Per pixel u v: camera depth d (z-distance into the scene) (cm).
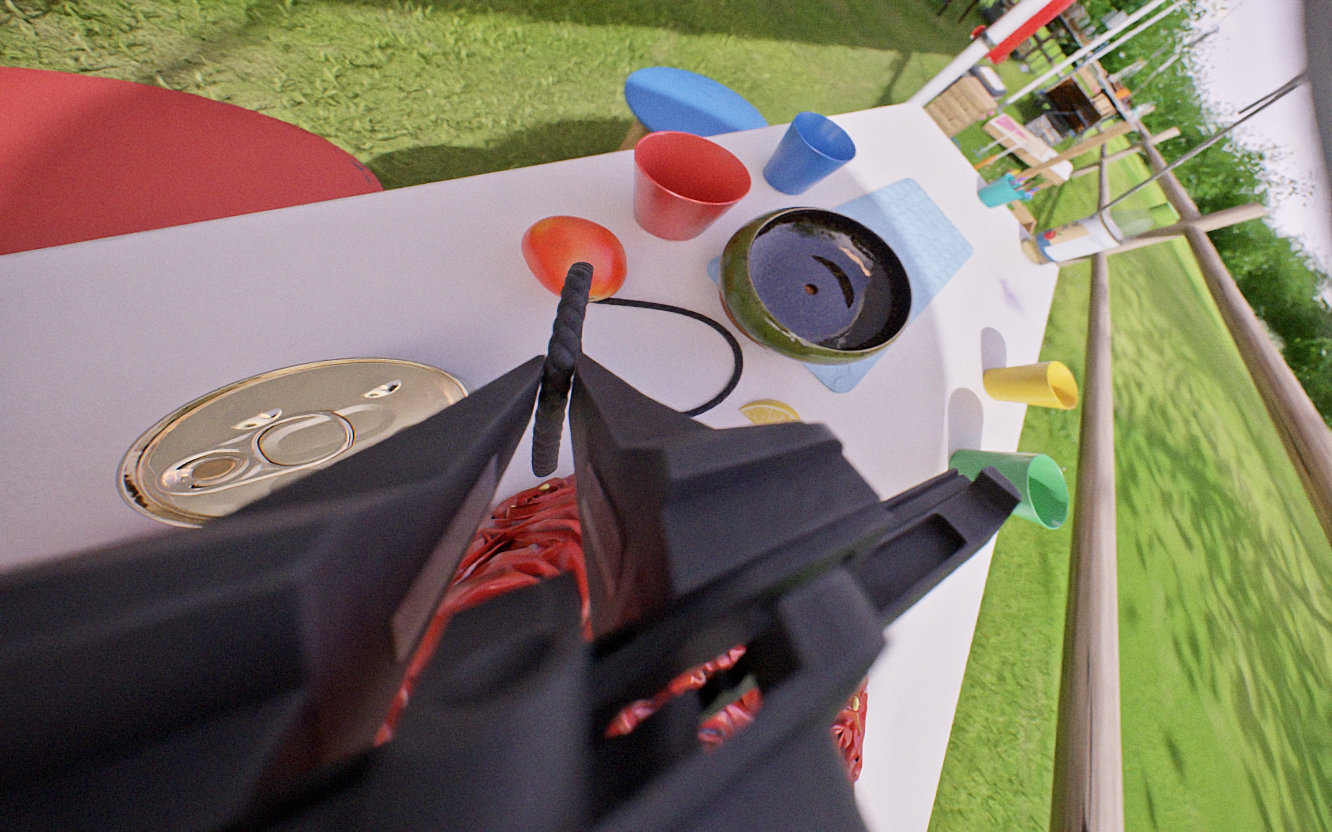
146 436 10.2
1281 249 1511.1
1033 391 37.5
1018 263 66.2
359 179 33.5
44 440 11.0
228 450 10.9
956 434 36.4
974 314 48.6
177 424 10.7
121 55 45.5
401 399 13.4
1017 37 88.9
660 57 101.7
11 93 24.7
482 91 69.6
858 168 46.1
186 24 49.9
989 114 299.5
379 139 56.7
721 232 29.3
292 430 11.8
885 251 32.8
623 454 5.3
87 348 12.0
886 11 248.1
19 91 25.0
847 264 33.8
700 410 22.1
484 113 68.2
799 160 30.0
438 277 17.9
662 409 7.0
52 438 11.1
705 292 26.2
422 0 69.8
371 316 16.0
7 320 11.4
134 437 11.8
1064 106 447.3
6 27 41.4
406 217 18.1
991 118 302.4
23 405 11.0
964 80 130.1
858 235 33.1
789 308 27.9
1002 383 40.7
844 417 29.1
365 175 33.9
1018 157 300.5
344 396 12.7
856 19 207.0
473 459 5.2
